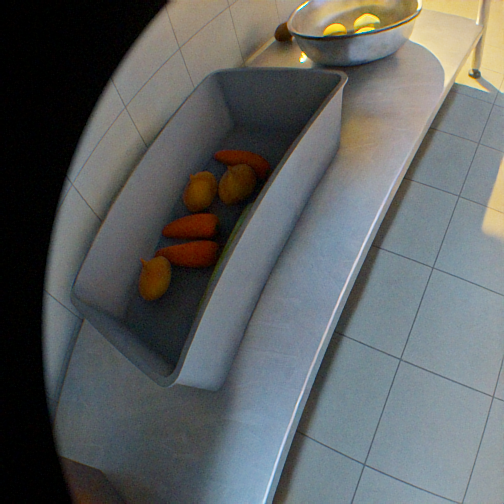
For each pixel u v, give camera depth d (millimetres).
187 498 415
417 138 659
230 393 476
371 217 588
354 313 745
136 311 503
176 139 516
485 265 801
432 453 663
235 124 651
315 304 531
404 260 793
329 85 533
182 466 430
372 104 692
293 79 533
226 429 458
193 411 461
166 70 514
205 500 419
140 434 435
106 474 398
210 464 438
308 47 650
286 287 538
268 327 514
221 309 411
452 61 771
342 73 511
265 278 524
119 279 471
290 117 610
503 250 817
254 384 484
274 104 589
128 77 410
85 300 386
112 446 418
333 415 674
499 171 901
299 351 506
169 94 565
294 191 516
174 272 533
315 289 539
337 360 711
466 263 799
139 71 434
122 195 426
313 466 639
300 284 541
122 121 455
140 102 484
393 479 642
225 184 531
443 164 896
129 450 422
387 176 620
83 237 454
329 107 507
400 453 659
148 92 494
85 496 281
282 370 495
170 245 552
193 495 418
